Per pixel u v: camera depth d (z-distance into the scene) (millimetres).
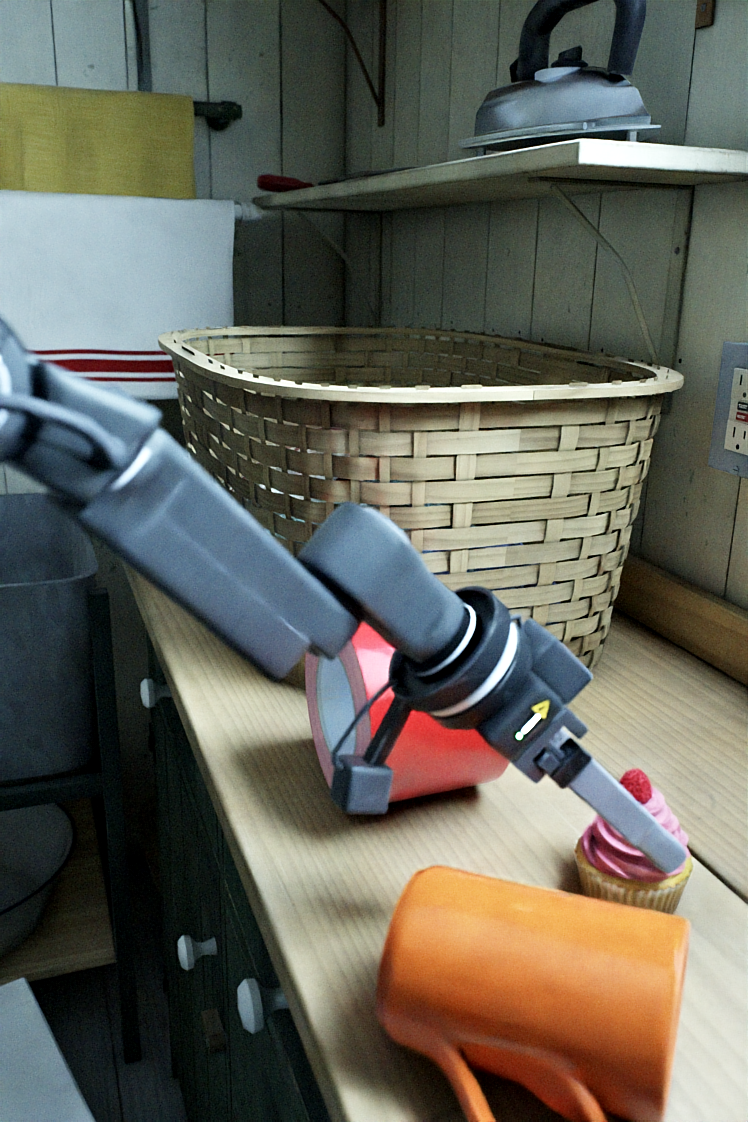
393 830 625
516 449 731
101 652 1295
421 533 734
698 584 930
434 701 457
